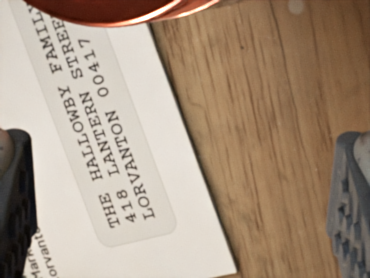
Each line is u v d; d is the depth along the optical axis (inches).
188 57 14.90
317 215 14.63
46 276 17.01
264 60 14.35
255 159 14.83
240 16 14.38
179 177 15.38
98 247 16.38
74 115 15.94
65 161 16.24
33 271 17.10
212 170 15.20
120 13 8.79
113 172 15.89
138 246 16.03
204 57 14.79
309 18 13.94
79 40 15.56
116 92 15.50
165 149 15.37
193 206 15.40
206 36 14.69
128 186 15.83
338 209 5.23
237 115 14.79
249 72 14.53
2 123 16.61
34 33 15.89
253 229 15.14
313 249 14.79
